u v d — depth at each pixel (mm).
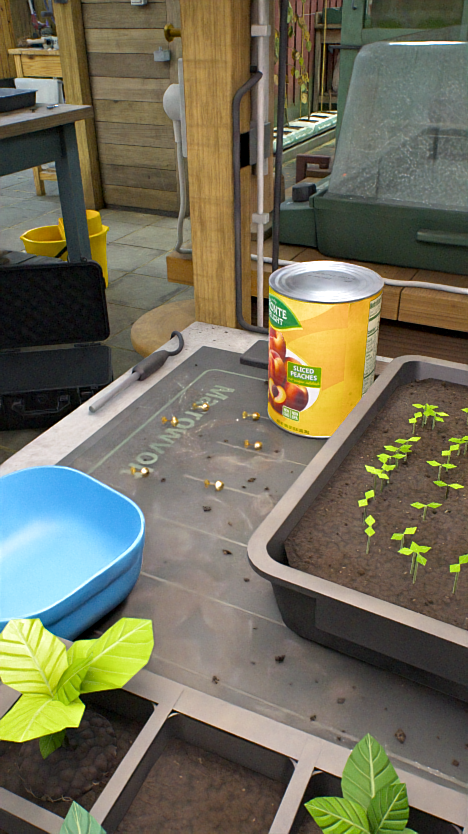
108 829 215
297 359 464
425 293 734
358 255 815
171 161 3999
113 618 352
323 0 6628
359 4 3139
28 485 388
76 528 392
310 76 6720
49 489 392
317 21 6529
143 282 3232
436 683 305
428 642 278
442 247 765
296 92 6517
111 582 326
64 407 2063
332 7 6827
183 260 844
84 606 316
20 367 2206
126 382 556
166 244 3714
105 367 2197
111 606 336
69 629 315
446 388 460
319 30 6547
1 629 294
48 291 2208
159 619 351
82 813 182
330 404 475
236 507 427
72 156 2495
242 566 383
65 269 2176
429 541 337
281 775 234
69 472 384
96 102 4037
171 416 520
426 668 285
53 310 2260
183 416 519
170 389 555
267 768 236
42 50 4107
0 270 2141
